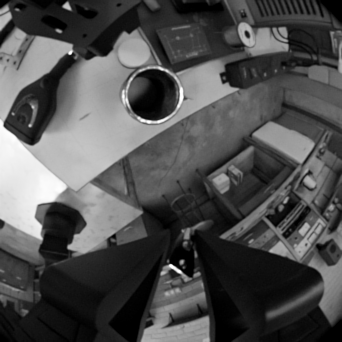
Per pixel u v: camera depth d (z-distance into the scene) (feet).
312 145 2.940
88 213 1.343
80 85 0.466
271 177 4.918
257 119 4.695
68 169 0.682
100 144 0.678
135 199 1.719
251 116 4.484
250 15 0.299
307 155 2.951
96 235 1.630
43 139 0.526
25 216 1.024
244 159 4.954
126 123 0.665
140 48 0.402
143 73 0.410
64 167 0.665
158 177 4.680
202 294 3.358
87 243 1.688
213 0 0.228
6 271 2.899
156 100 0.628
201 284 3.649
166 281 3.247
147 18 0.339
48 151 0.573
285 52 0.494
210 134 4.347
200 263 0.202
